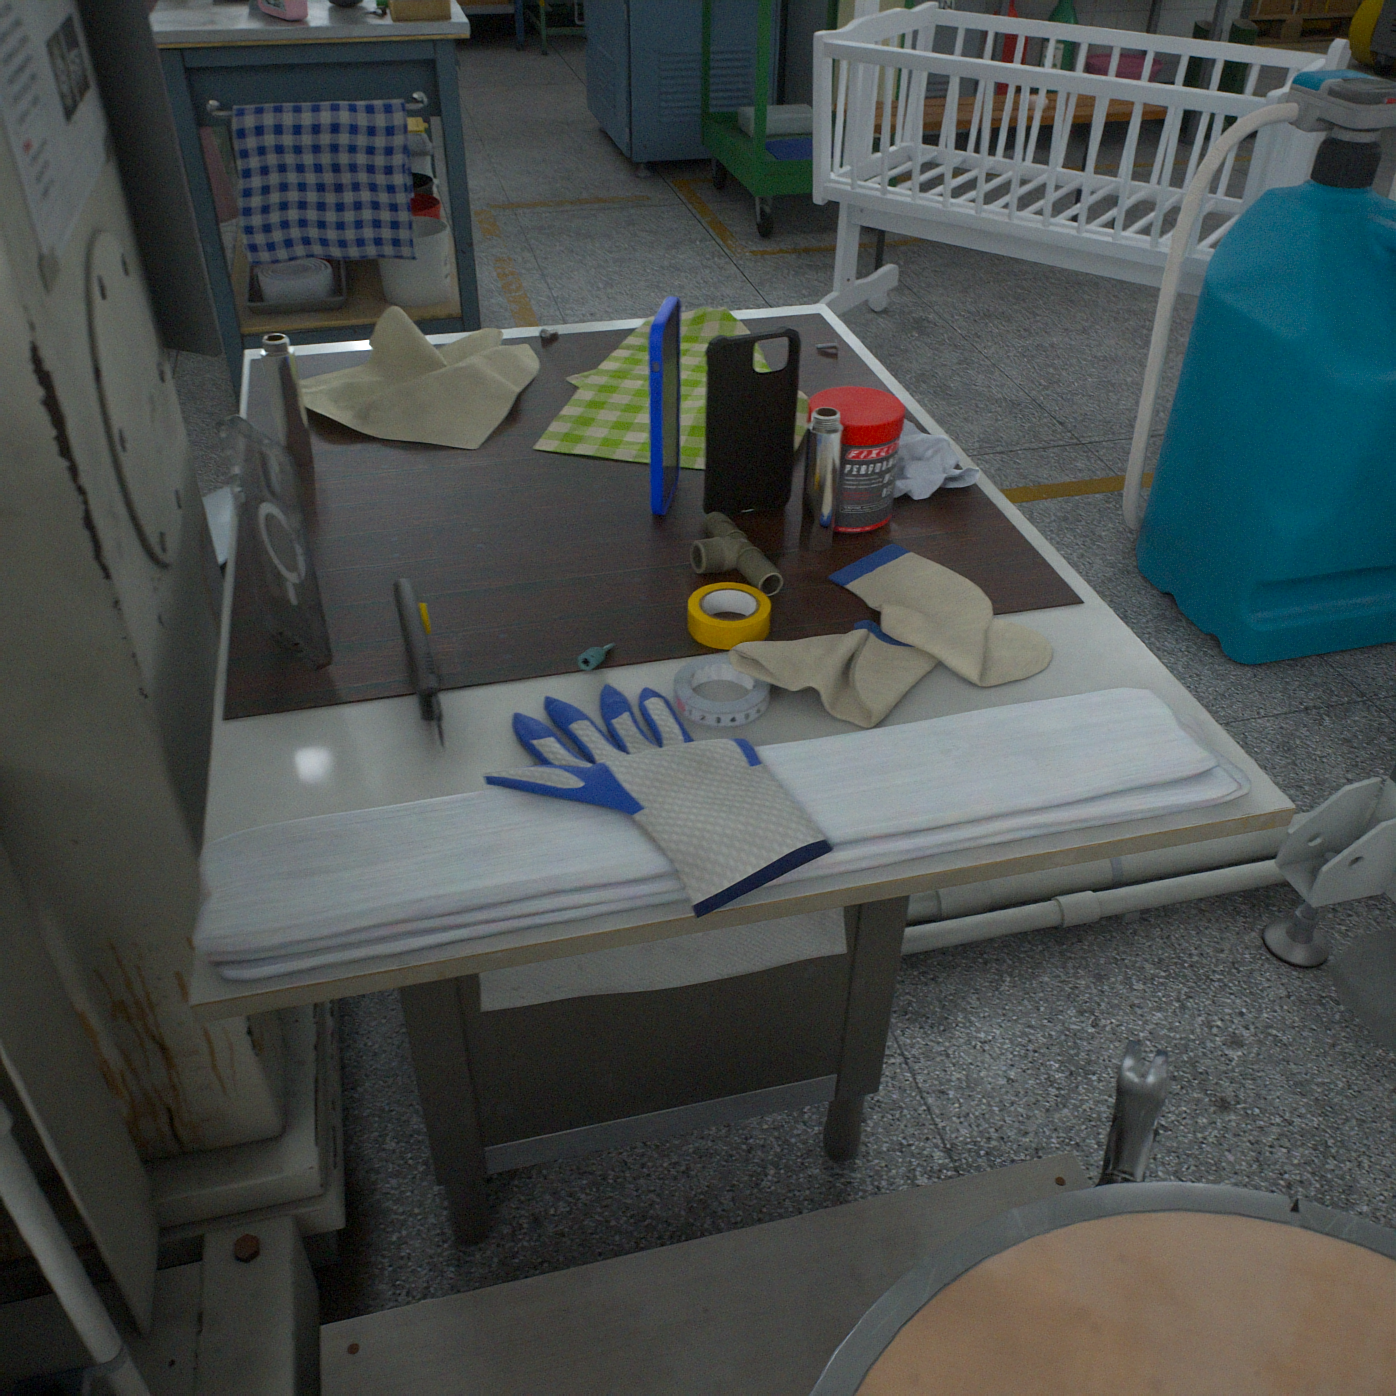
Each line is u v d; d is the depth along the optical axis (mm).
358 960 660
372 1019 1519
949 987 1569
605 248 3858
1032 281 3661
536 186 4391
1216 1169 1371
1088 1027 1522
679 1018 1150
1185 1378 535
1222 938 1639
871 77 2919
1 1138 739
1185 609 2233
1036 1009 1543
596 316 3398
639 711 833
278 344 1041
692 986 1128
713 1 4193
